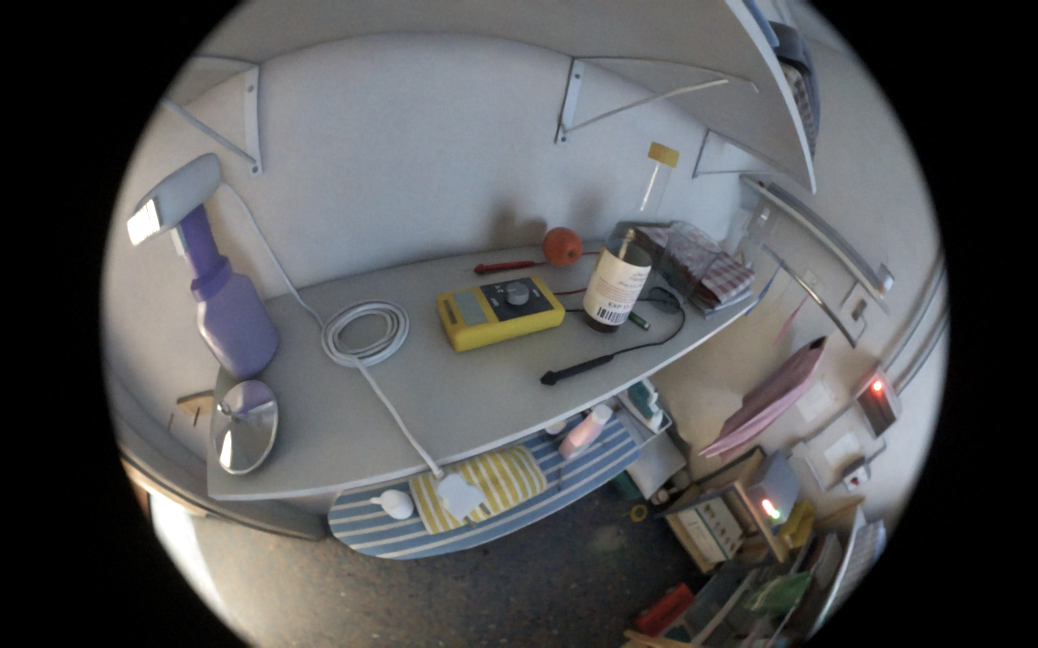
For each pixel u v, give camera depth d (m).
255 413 0.161
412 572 0.956
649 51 0.151
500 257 0.443
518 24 0.155
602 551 1.202
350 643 0.414
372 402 0.230
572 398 0.274
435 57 0.202
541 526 1.313
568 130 0.336
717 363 1.264
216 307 0.228
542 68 0.262
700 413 1.403
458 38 0.192
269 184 0.199
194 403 0.240
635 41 0.138
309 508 0.902
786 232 0.759
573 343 0.331
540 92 0.291
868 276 0.287
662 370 1.660
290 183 0.218
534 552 1.182
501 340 0.305
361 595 0.732
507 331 0.299
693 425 1.459
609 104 0.339
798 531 0.520
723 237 0.872
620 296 0.295
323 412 0.207
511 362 0.296
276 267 0.273
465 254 0.436
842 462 0.470
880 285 0.256
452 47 0.199
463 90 0.251
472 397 0.258
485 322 0.288
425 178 0.319
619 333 0.357
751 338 1.048
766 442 0.960
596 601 0.936
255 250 0.236
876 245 0.319
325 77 0.153
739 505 1.074
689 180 0.552
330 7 0.052
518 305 0.315
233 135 0.120
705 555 0.981
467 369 0.280
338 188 0.263
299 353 0.245
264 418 0.165
